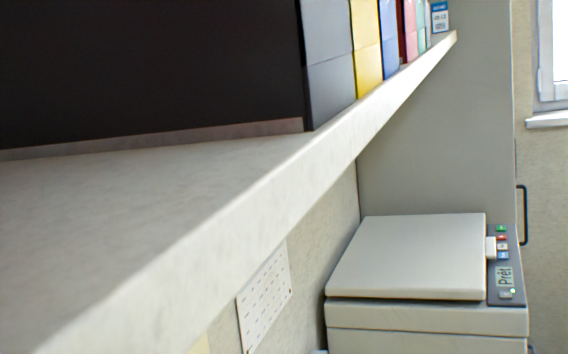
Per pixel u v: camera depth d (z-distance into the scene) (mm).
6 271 119
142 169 211
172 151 241
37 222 157
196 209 142
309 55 226
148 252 116
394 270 1085
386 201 1457
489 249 1110
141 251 117
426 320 999
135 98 261
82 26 264
